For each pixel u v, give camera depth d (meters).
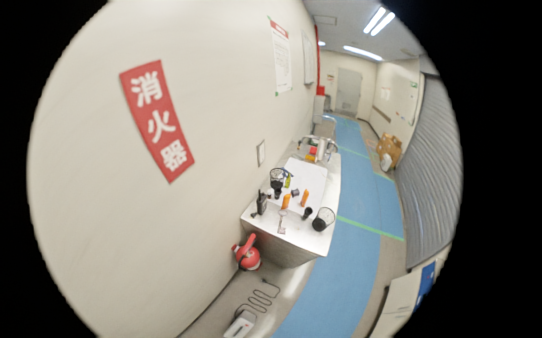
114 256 0.134
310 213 0.507
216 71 0.241
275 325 0.552
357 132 2.770
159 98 0.165
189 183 0.297
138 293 0.175
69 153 0.052
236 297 0.824
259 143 0.544
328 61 2.908
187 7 0.080
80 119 0.057
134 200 0.181
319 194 0.639
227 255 0.654
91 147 0.090
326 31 1.169
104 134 0.105
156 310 0.229
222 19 0.158
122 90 0.104
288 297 0.758
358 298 0.472
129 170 0.162
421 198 0.492
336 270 0.819
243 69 0.309
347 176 1.682
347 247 0.954
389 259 0.577
